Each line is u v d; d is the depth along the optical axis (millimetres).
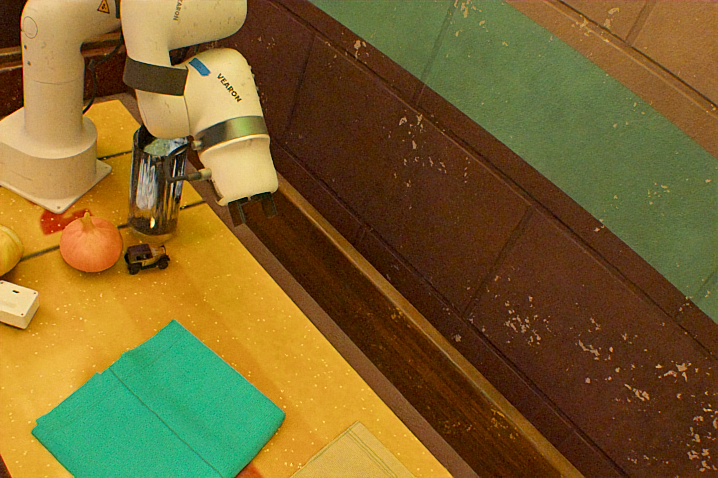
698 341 569
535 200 664
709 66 484
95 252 675
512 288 724
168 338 665
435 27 685
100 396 585
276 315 757
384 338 807
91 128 788
